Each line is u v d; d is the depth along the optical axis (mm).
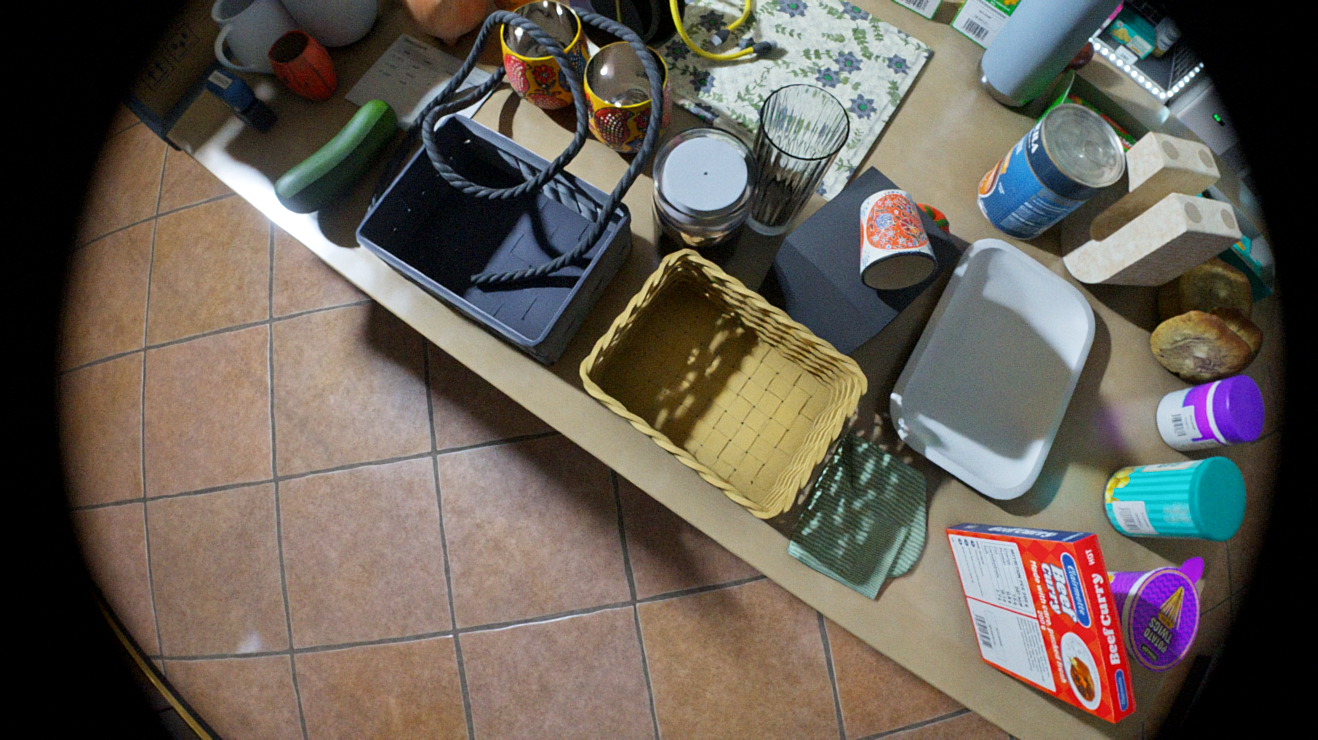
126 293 1424
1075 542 315
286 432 1358
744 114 552
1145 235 424
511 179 532
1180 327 462
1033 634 371
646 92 533
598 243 520
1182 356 481
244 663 1232
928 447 471
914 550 468
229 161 533
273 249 1464
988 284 523
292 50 519
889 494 474
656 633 1287
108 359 1382
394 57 561
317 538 1306
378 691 1236
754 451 482
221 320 1415
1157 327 486
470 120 469
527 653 1269
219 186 1501
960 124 565
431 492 1340
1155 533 431
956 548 462
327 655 1248
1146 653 370
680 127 552
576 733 1233
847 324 415
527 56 537
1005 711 443
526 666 1262
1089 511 482
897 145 556
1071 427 498
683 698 1258
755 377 496
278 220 520
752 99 557
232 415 1362
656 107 450
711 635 1290
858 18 586
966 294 517
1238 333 451
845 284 391
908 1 588
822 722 1253
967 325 513
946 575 468
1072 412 502
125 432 1339
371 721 1220
